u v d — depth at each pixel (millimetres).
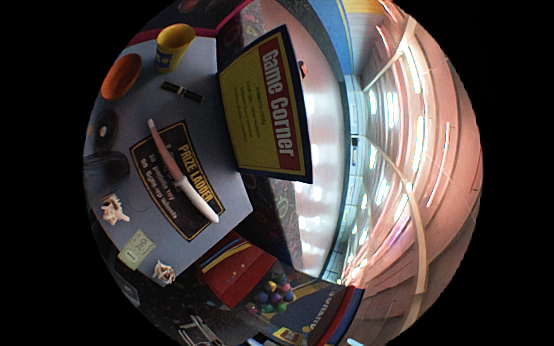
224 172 334
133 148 100
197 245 246
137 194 113
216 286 229
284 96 180
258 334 1564
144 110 105
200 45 149
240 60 180
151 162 148
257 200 640
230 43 275
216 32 182
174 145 197
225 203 342
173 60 91
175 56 83
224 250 388
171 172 182
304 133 194
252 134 260
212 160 296
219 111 288
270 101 198
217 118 288
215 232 306
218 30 177
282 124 208
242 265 326
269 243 887
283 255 873
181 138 210
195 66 176
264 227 767
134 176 108
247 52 162
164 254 146
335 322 94
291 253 838
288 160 237
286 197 665
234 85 222
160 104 138
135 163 109
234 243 425
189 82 184
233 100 245
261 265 326
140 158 121
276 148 240
